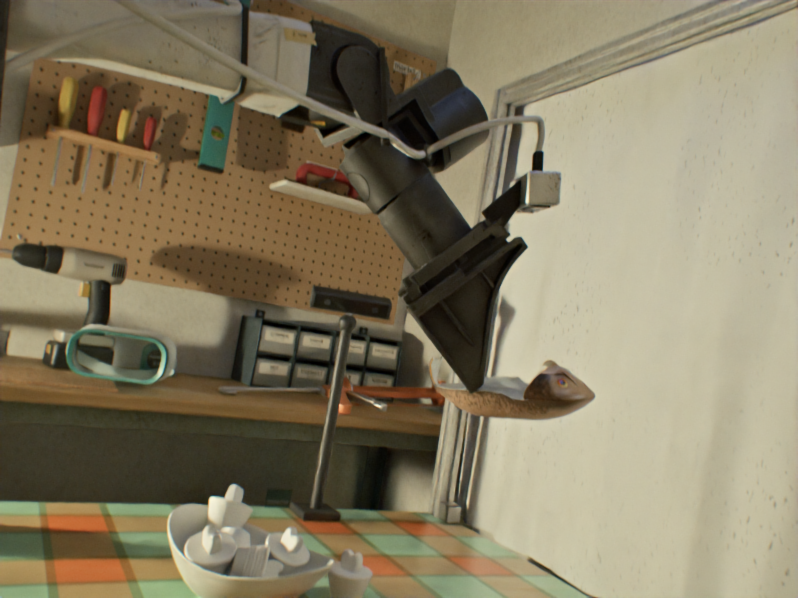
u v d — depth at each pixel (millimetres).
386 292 1813
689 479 842
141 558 818
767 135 839
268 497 1584
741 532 796
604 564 943
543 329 1118
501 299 1255
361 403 1372
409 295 547
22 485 1453
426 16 1871
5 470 1438
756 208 833
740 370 820
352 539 1014
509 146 1297
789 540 741
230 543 726
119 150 1459
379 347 1677
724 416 824
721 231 875
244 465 1669
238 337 1648
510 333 1206
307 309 1709
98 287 1358
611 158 1069
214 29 492
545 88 1169
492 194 1267
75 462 1497
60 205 1448
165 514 997
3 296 1425
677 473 869
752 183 844
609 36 1388
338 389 1112
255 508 1096
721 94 914
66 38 436
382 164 555
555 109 1203
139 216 1519
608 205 1059
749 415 808
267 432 1239
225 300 1635
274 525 1022
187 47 484
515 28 1660
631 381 950
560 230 1128
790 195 809
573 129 1158
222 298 1631
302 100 440
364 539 1024
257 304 1671
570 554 997
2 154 1418
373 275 1793
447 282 537
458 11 1897
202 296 1609
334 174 1638
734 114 894
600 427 985
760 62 874
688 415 867
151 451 1568
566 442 1054
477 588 896
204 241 1586
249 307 1662
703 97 932
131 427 1131
